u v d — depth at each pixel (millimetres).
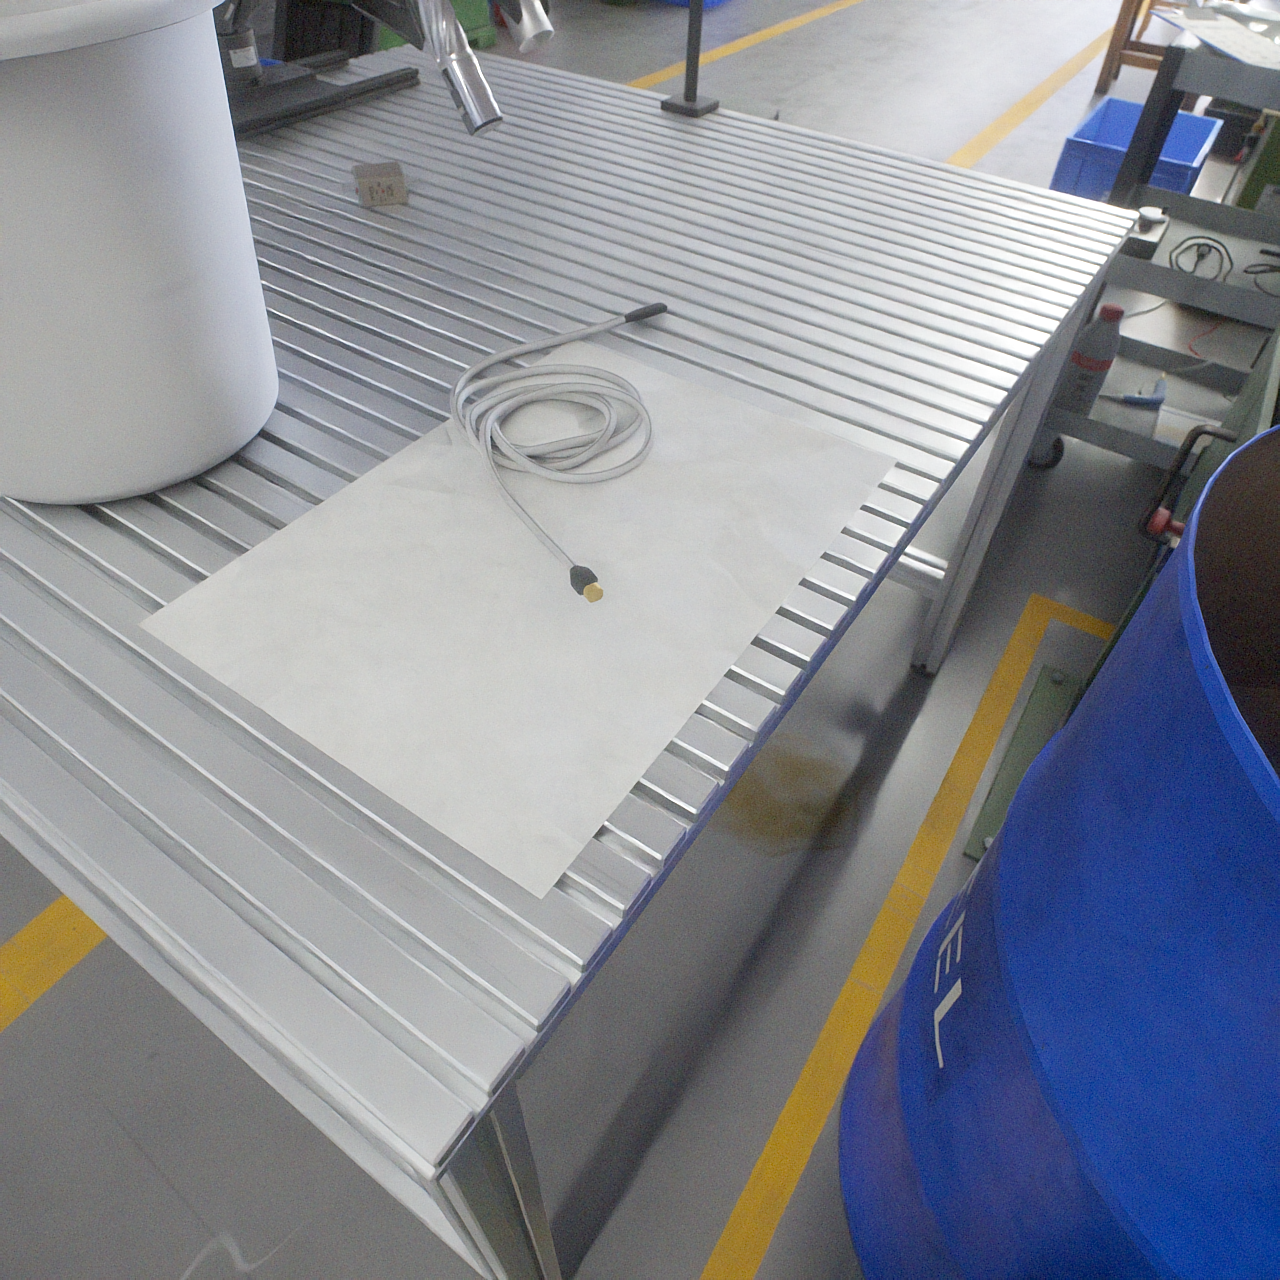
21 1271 927
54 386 500
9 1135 1016
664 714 475
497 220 928
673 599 536
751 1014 1152
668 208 958
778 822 1354
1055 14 5511
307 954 389
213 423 579
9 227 433
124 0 404
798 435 663
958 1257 720
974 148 3589
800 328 780
